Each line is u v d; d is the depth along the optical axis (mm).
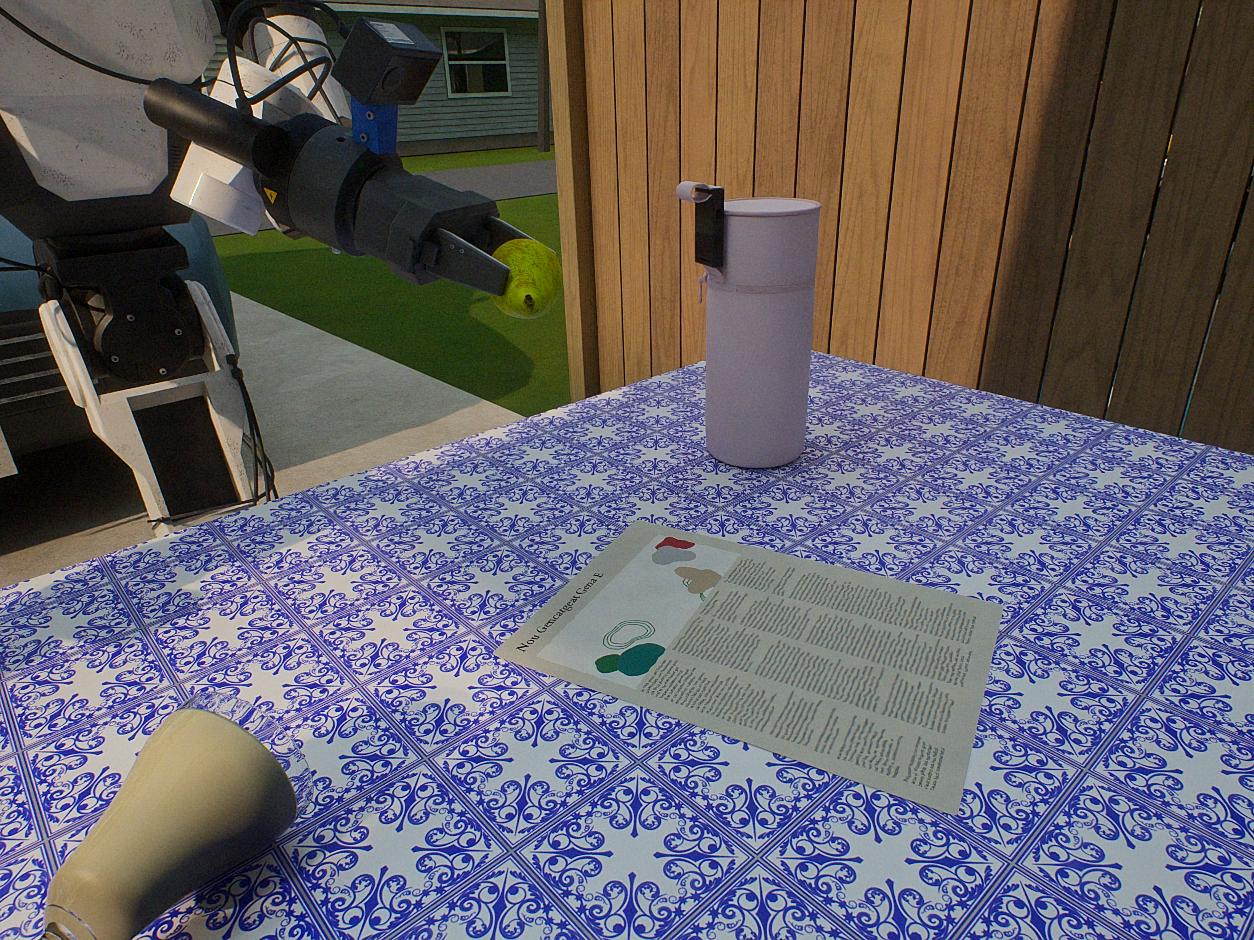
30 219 838
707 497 749
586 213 2760
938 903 373
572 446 867
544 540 687
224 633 580
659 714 491
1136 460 793
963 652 535
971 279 1867
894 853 398
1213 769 440
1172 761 446
